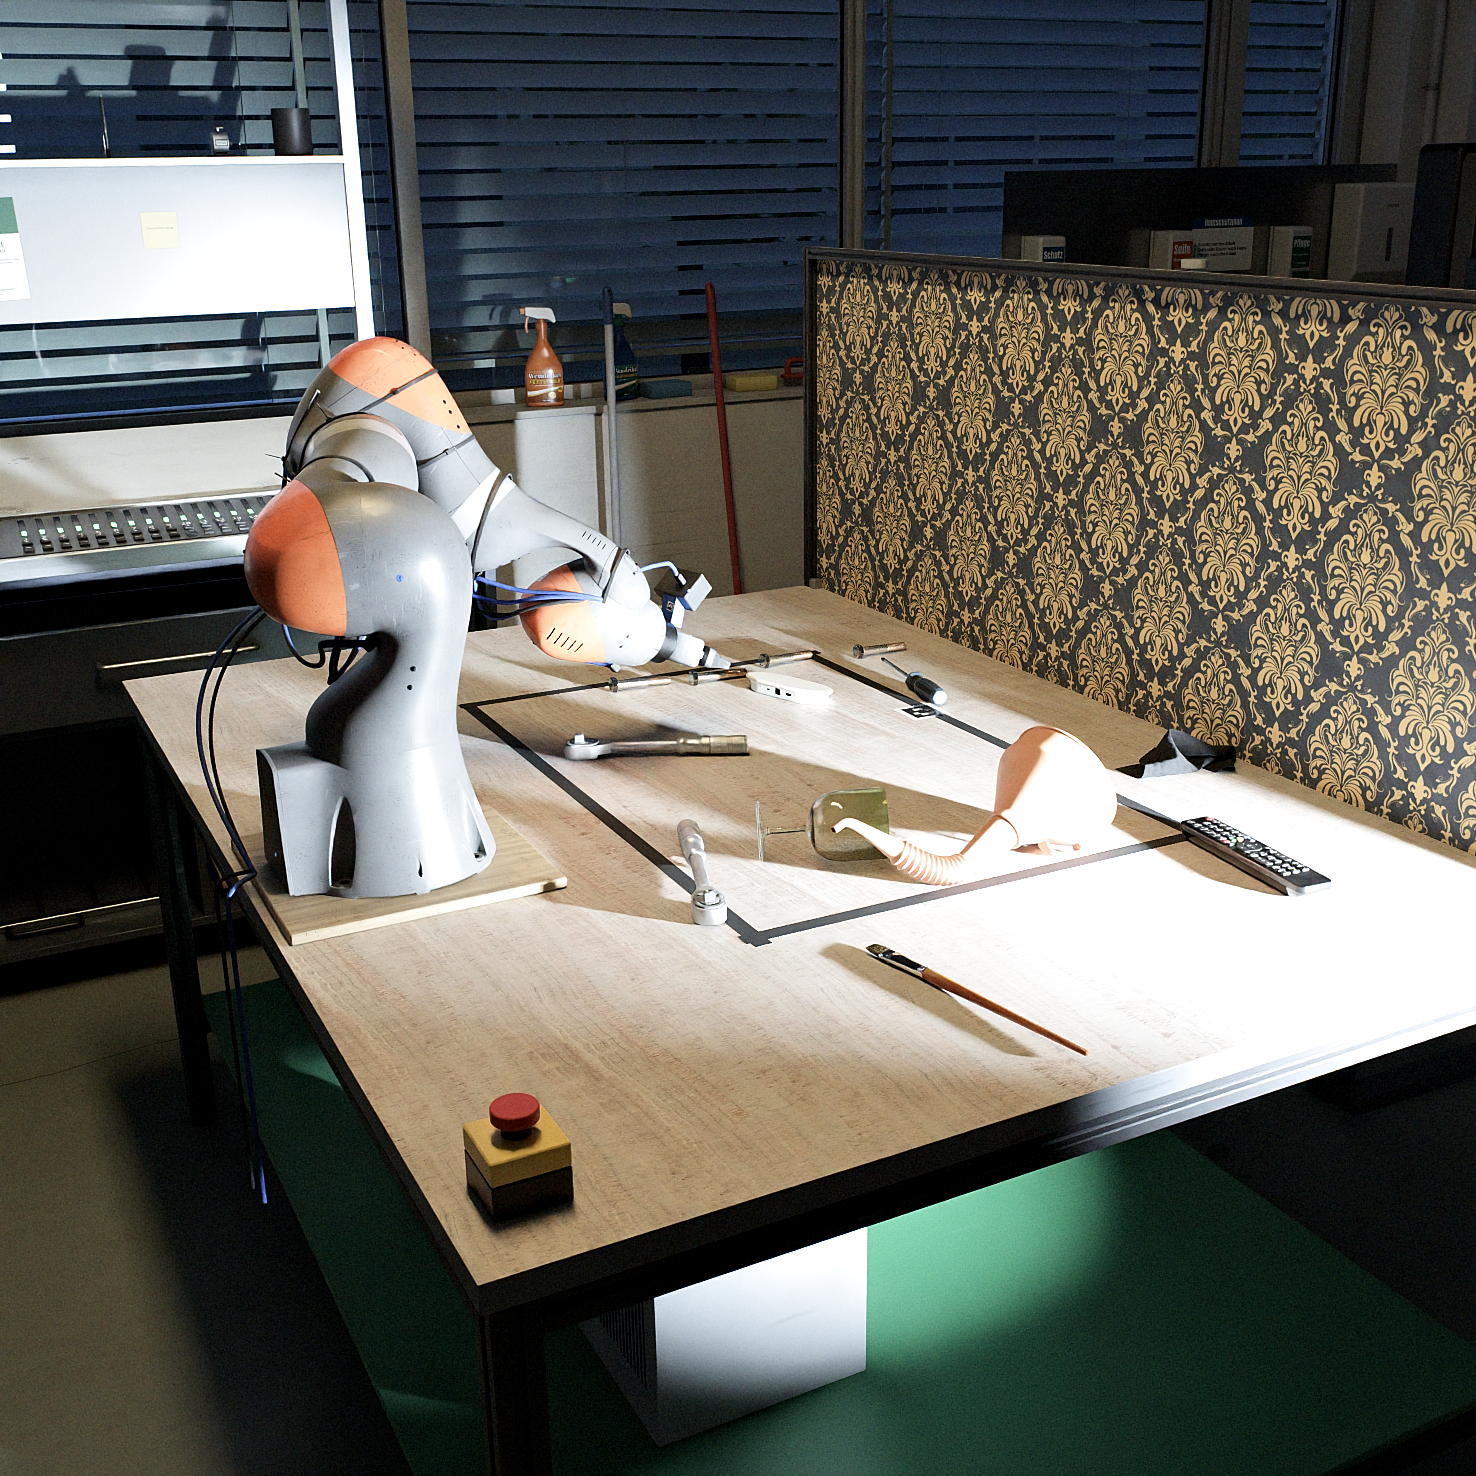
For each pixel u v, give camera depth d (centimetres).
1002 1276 217.0
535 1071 153.7
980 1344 204.6
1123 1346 203.9
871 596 310.9
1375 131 579.7
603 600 220.7
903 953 175.4
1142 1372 199.4
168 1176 283.1
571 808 216.7
